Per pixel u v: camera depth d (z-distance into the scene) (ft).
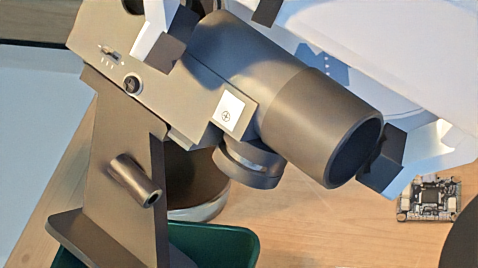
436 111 1.372
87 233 1.619
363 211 2.521
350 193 2.560
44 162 3.392
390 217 2.501
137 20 1.521
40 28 3.211
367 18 1.317
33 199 3.502
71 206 2.626
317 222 2.514
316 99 1.423
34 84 3.212
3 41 3.929
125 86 1.531
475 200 2.304
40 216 2.616
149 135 1.578
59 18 3.171
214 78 1.472
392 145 1.479
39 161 3.394
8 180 3.478
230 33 1.484
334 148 1.400
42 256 2.535
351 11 1.316
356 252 2.447
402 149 1.483
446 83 1.345
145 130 1.580
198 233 2.394
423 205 2.497
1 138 3.376
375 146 1.483
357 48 1.341
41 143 3.347
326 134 1.406
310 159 1.420
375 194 2.550
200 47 1.484
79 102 3.211
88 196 1.650
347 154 1.495
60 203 2.636
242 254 2.396
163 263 1.604
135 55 1.446
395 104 2.556
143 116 1.540
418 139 1.482
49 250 2.544
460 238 2.243
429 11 1.298
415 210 2.490
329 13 1.323
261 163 1.478
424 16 1.303
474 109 1.358
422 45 1.323
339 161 1.492
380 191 1.492
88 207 1.652
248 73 1.457
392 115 2.575
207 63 1.480
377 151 1.475
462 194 2.523
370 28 1.324
